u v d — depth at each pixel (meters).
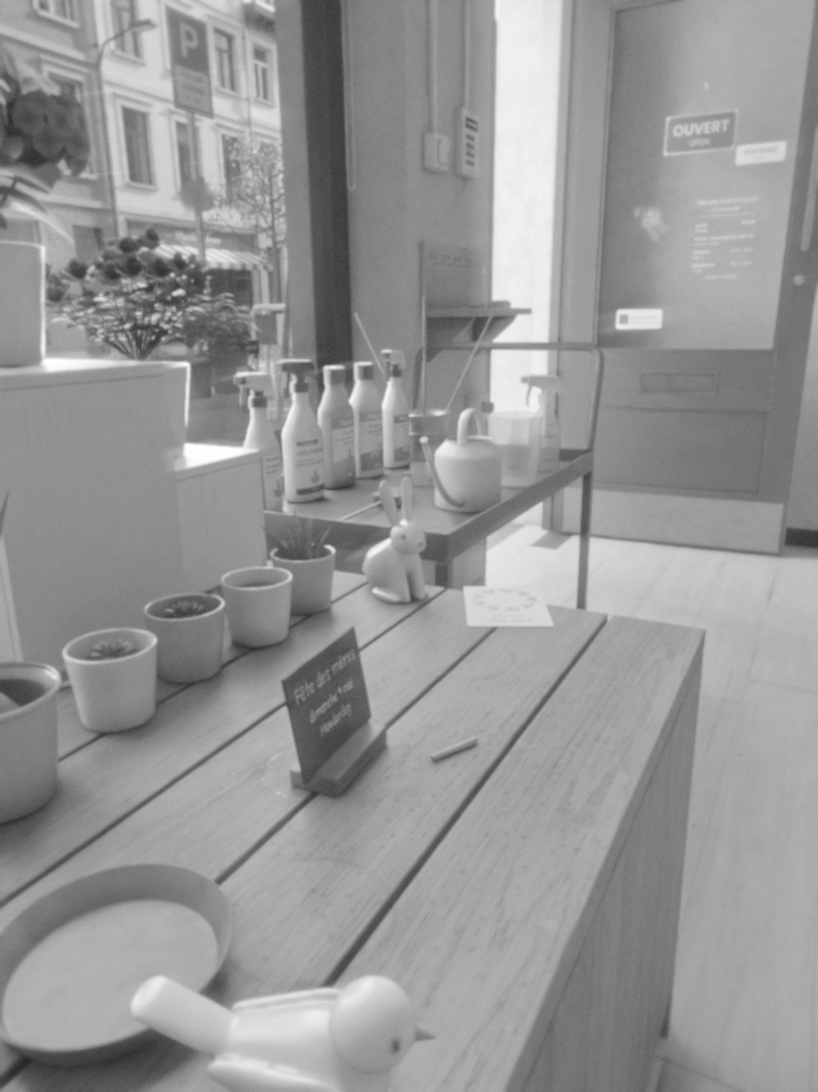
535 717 0.792
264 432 1.432
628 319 3.291
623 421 3.398
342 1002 0.362
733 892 1.403
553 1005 0.476
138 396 0.924
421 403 2.266
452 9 2.154
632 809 0.648
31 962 0.485
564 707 0.787
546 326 3.525
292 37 2.093
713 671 2.249
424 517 1.440
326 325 2.169
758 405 3.149
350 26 1.924
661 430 3.340
